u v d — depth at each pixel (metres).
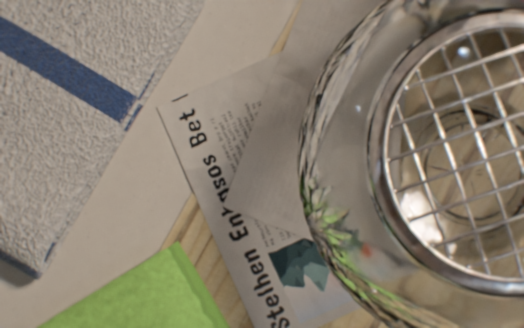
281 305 0.746
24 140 0.733
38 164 0.731
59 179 0.730
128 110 0.734
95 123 0.733
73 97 0.734
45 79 0.736
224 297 0.747
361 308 0.747
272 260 0.748
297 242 0.749
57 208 0.725
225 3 0.762
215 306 0.737
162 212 0.752
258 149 0.753
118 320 0.728
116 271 0.750
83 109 0.734
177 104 0.756
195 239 0.750
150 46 0.737
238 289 0.747
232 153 0.753
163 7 0.738
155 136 0.756
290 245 0.749
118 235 0.751
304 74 0.756
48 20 0.740
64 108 0.734
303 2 0.760
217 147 0.753
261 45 0.760
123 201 0.753
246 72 0.757
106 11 0.739
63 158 0.731
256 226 0.750
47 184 0.729
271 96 0.755
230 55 0.759
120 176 0.754
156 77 0.753
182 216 0.751
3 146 0.733
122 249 0.751
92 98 0.734
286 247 0.749
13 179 0.728
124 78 0.735
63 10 0.740
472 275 0.617
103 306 0.732
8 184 0.727
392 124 0.617
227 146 0.753
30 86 0.737
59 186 0.729
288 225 0.749
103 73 0.735
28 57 0.739
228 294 0.747
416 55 0.625
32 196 0.726
